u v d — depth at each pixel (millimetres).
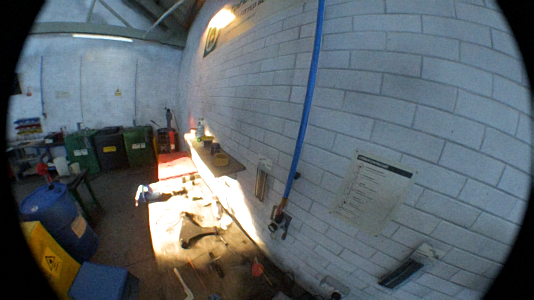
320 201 447
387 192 279
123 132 2023
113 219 948
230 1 807
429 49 152
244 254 692
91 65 1151
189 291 358
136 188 1709
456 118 135
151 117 2826
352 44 304
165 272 403
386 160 283
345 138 371
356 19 270
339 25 314
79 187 928
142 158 2383
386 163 283
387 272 234
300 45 435
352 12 270
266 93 594
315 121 441
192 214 919
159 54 2404
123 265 552
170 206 911
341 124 376
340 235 385
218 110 983
